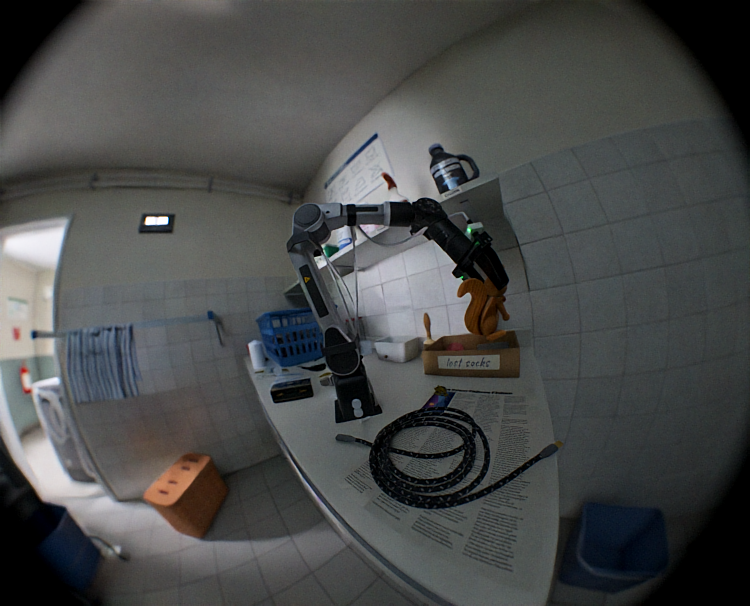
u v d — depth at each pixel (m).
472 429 0.169
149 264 0.602
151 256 0.611
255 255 1.164
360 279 0.942
